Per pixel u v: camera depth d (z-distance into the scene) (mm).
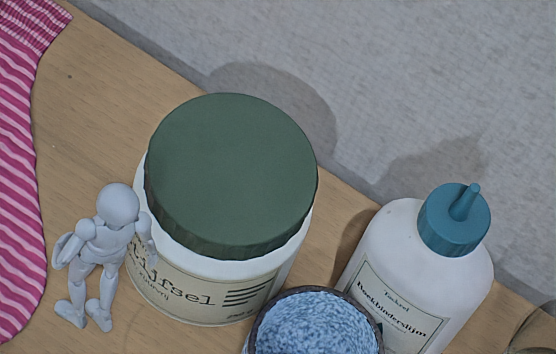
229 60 727
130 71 714
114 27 764
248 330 662
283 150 611
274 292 655
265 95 733
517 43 599
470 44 616
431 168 701
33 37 707
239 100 618
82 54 713
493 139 657
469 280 585
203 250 591
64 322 645
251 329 610
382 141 707
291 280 679
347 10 644
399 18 629
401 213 592
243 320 664
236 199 595
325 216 699
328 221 698
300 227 607
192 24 721
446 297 585
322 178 709
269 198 599
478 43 612
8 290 642
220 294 621
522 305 699
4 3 712
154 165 595
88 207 674
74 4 769
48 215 668
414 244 580
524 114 631
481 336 686
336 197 705
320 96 707
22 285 645
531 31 589
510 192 681
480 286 589
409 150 700
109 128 697
